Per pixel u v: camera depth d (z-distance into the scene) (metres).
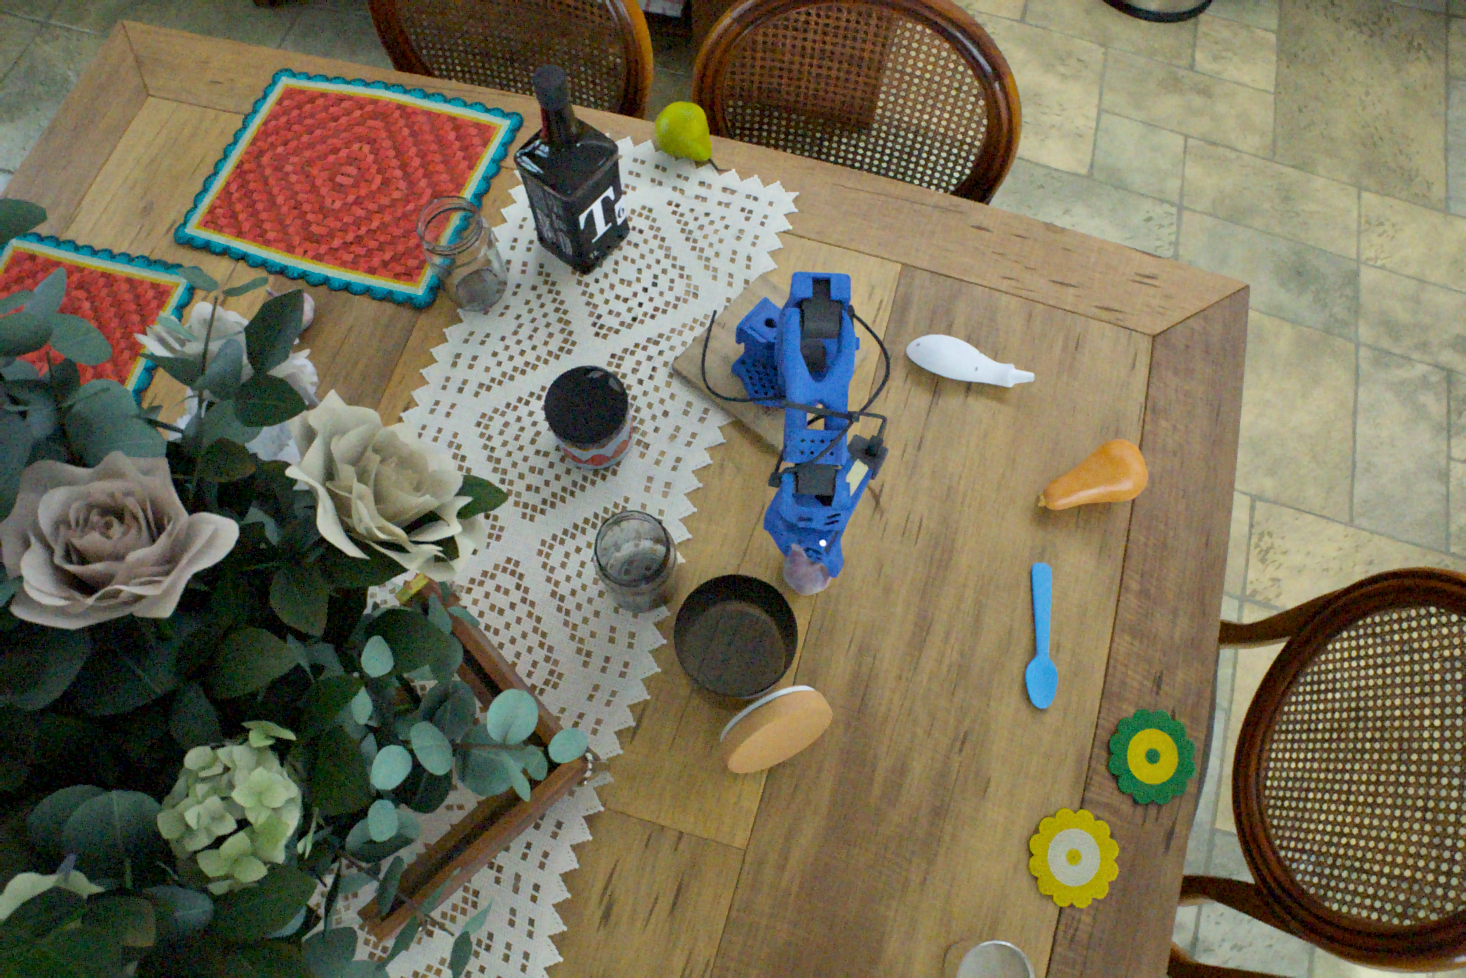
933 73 1.062
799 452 0.738
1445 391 1.873
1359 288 1.954
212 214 1.066
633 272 1.037
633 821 0.854
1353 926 0.840
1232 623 1.228
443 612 0.458
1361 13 2.230
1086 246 1.060
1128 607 0.922
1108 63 2.149
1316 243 1.990
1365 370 1.886
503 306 1.023
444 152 1.092
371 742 0.426
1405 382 1.878
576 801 0.856
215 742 0.349
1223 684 1.667
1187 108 2.109
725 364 0.987
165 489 0.321
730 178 1.080
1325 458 1.817
